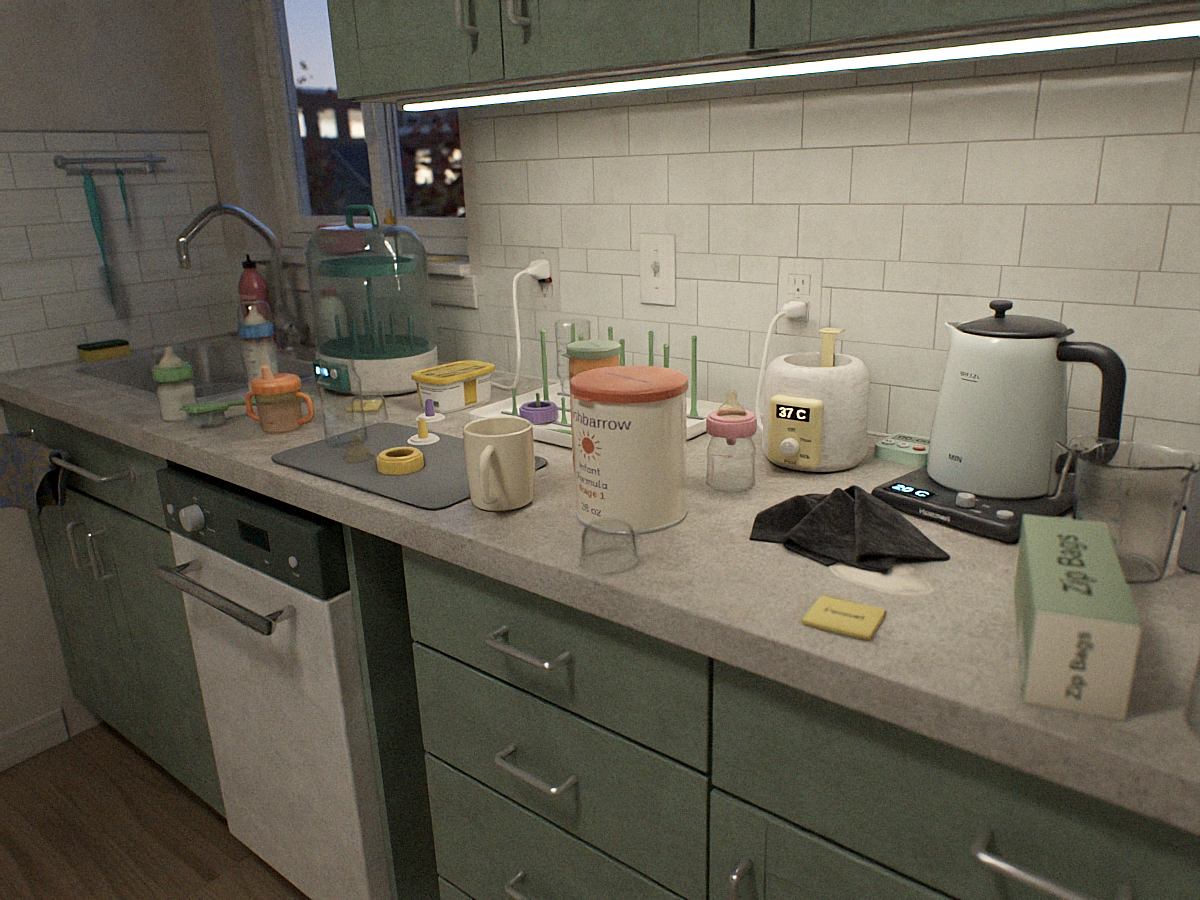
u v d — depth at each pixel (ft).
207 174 7.090
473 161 5.314
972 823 2.256
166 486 4.643
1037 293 3.540
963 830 2.277
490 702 3.446
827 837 2.567
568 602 2.891
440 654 3.596
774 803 2.660
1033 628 2.031
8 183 6.024
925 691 2.156
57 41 6.127
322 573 3.888
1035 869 2.179
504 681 3.392
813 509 3.023
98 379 5.813
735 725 2.676
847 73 3.782
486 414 4.596
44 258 6.274
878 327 3.991
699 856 2.928
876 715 2.262
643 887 3.154
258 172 7.105
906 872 2.423
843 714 2.417
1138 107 3.171
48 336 6.379
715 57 3.108
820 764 2.512
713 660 2.665
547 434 4.138
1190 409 3.315
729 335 4.493
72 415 5.218
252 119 6.990
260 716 4.691
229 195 7.100
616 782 3.096
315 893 4.849
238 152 6.946
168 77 6.747
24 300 6.219
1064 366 3.071
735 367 4.521
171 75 6.762
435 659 3.610
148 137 6.688
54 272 6.339
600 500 3.116
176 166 6.887
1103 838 2.051
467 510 3.386
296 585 4.031
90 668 6.528
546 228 5.073
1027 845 2.176
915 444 3.792
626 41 3.231
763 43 2.909
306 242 7.160
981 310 3.692
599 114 4.638
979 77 3.468
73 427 5.472
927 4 2.570
